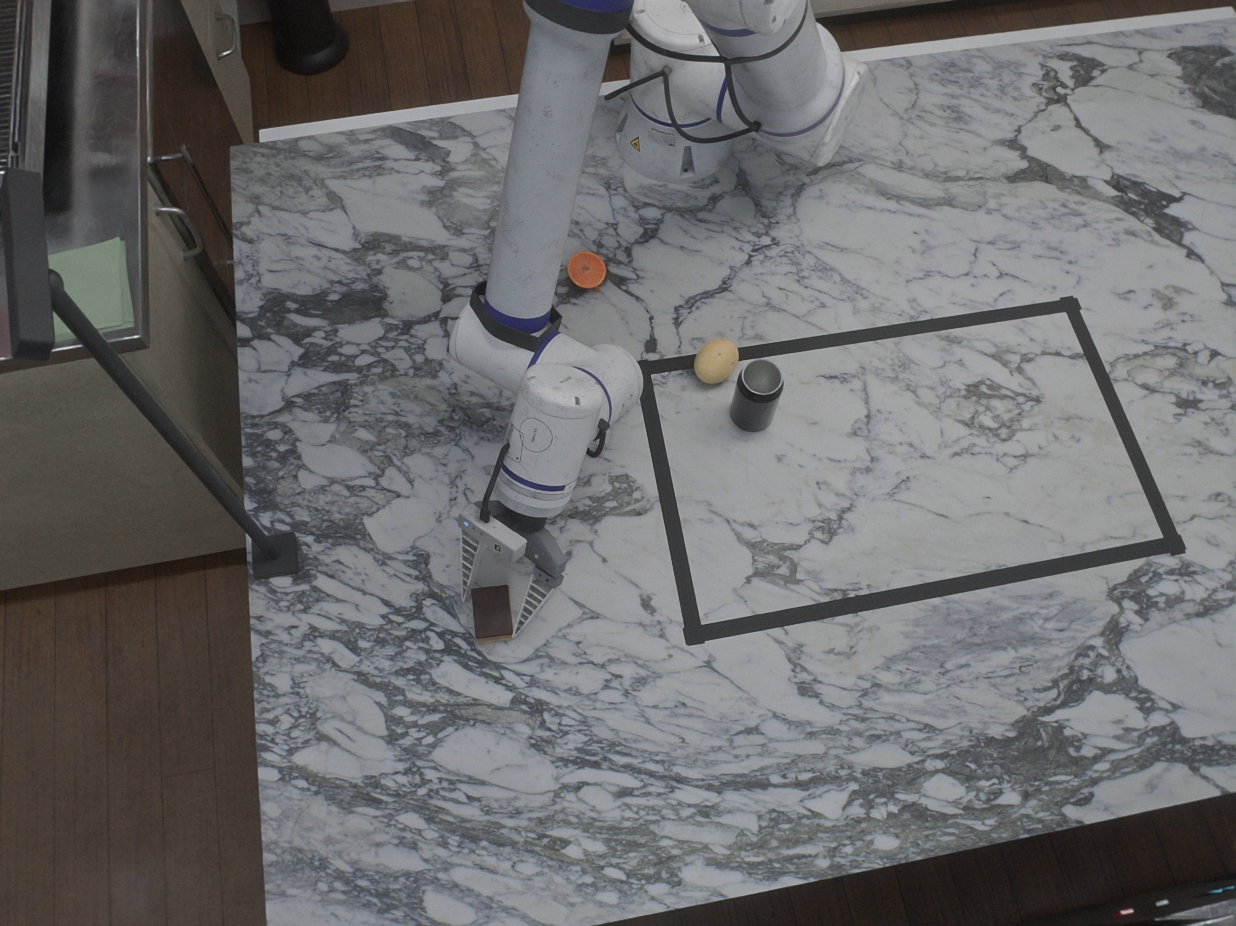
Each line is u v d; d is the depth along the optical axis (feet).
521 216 3.980
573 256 5.394
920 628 4.726
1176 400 5.210
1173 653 4.688
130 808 6.809
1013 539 4.903
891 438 5.108
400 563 4.826
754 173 5.752
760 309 5.398
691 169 5.699
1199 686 4.628
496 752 4.488
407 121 5.889
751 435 5.107
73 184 5.115
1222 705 4.594
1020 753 4.505
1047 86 6.036
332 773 4.444
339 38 9.352
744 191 5.701
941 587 4.804
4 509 6.016
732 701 4.586
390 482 4.988
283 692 4.581
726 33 3.494
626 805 4.405
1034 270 5.515
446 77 9.354
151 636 7.275
